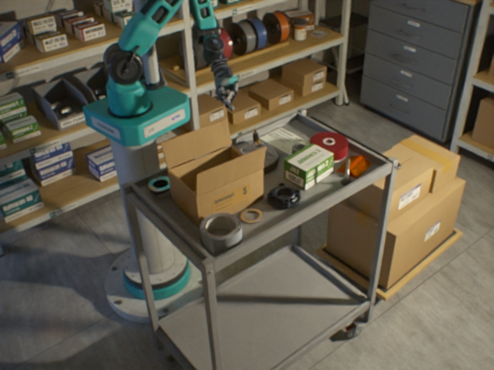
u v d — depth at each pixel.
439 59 3.064
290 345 1.931
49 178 2.847
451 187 2.300
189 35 2.726
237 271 2.511
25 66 2.267
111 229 2.765
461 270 2.491
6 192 2.618
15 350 2.165
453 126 3.281
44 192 2.797
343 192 1.568
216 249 1.393
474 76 2.928
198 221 1.458
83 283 2.462
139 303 2.297
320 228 2.747
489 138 3.052
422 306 2.322
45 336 2.221
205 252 1.363
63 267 2.547
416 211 2.173
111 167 2.868
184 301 2.303
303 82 3.557
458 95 3.139
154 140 1.984
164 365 2.103
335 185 1.626
